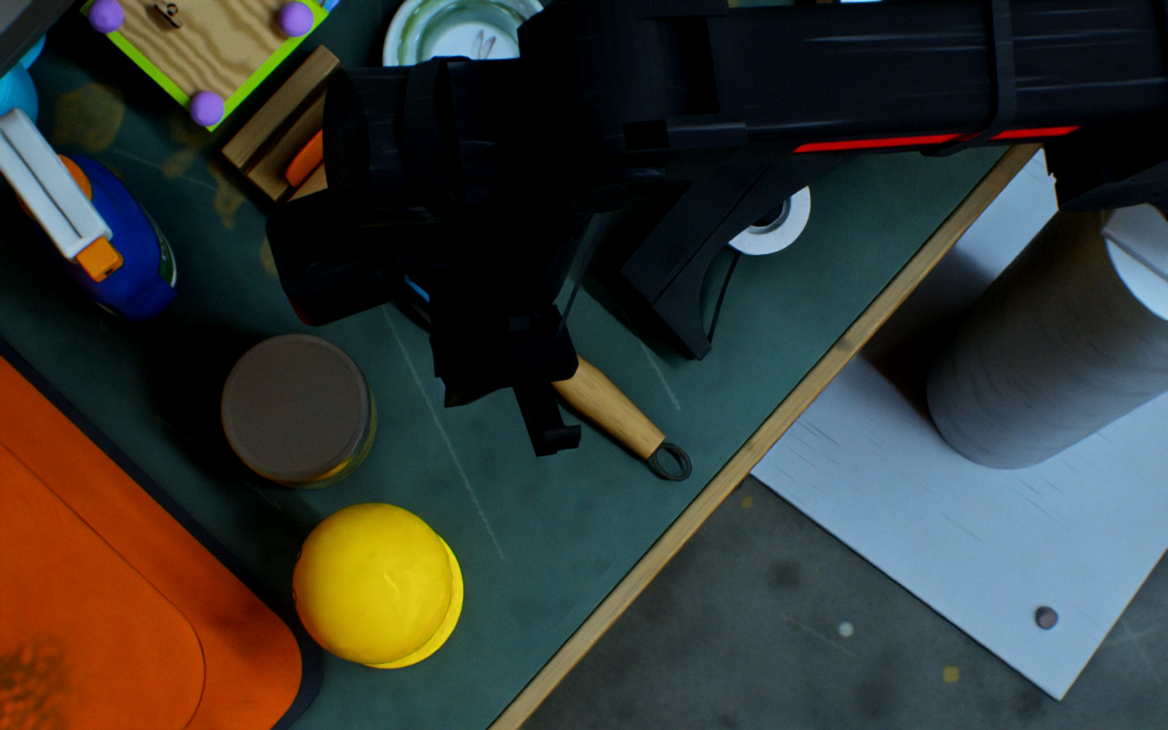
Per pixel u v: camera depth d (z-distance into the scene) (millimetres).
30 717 1392
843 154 1027
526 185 1024
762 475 2260
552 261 1079
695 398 1419
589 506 1412
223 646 1394
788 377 1420
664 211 1383
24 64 1424
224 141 1439
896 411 2267
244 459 1354
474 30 1438
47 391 1418
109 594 1400
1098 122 1032
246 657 1392
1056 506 2255
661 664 2252
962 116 1004
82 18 1449
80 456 1409
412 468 1415
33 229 1434
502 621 1404
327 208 1073
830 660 2252
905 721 2245
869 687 2249
